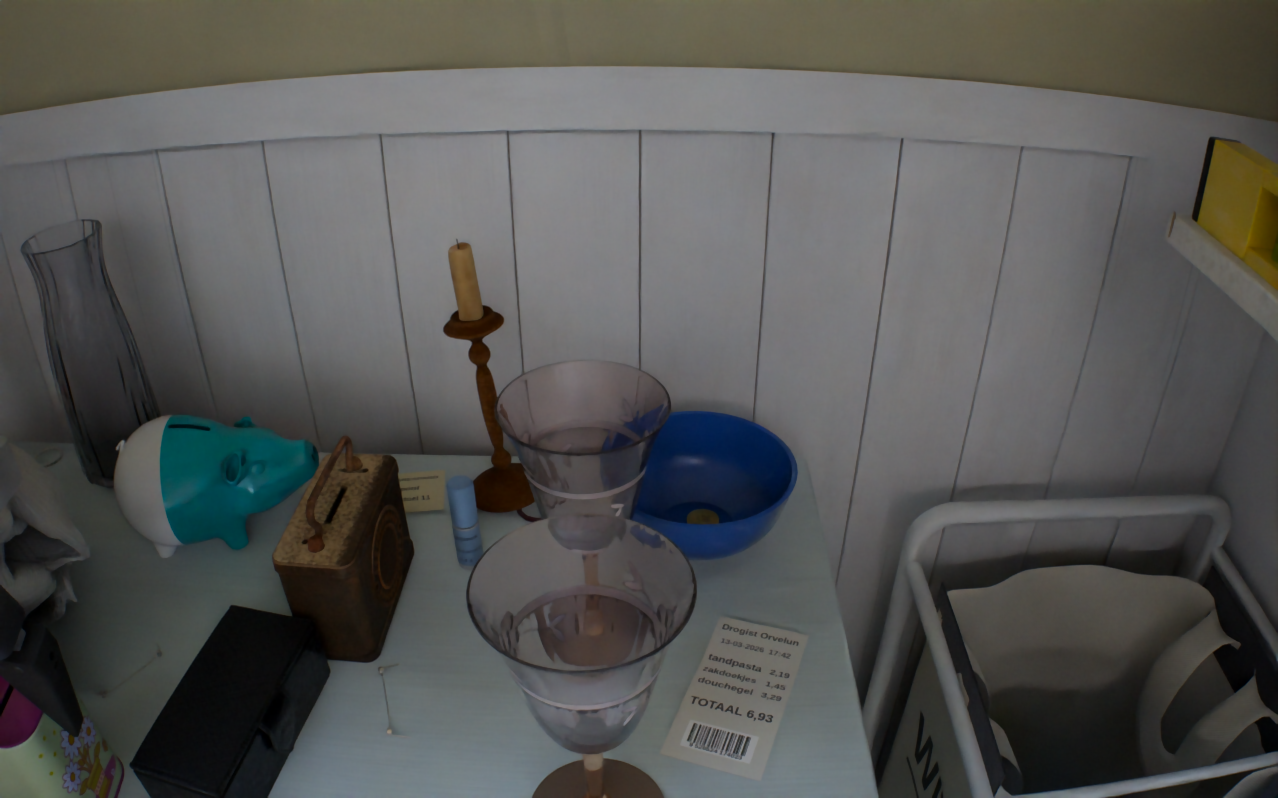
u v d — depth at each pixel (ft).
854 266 2.167
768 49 1.801
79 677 1.549
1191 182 2.034
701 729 1.548
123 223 2.072
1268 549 2.208
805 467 2.253
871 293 2.205
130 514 1.753
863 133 1.946
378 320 2.233
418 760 1.475
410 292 2.195
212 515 1.820
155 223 2.076
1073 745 2.756
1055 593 2.488
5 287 2.153
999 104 1.904
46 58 1.629
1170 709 2.457
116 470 1.781
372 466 1.786
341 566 1.530
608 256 2.151
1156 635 2.501
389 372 2.313
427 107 1.907
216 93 1.866
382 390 2.342
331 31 1.684
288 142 1.983
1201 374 2.332
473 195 2.066
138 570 1.842
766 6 1.631
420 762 1.472
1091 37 1.647
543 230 2.115
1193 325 2.250
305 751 1.470
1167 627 2.470
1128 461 2.488
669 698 1.621
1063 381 2.342
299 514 1.645
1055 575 2.473
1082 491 2.543
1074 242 2.129
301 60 1.796
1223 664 2.185
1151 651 2.535
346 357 2.288
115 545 1.908
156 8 1.512
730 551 1.837
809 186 2.061
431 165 2.025
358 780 1.427
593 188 2.062
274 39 1.694
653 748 1.521
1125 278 2.178
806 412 2.386
